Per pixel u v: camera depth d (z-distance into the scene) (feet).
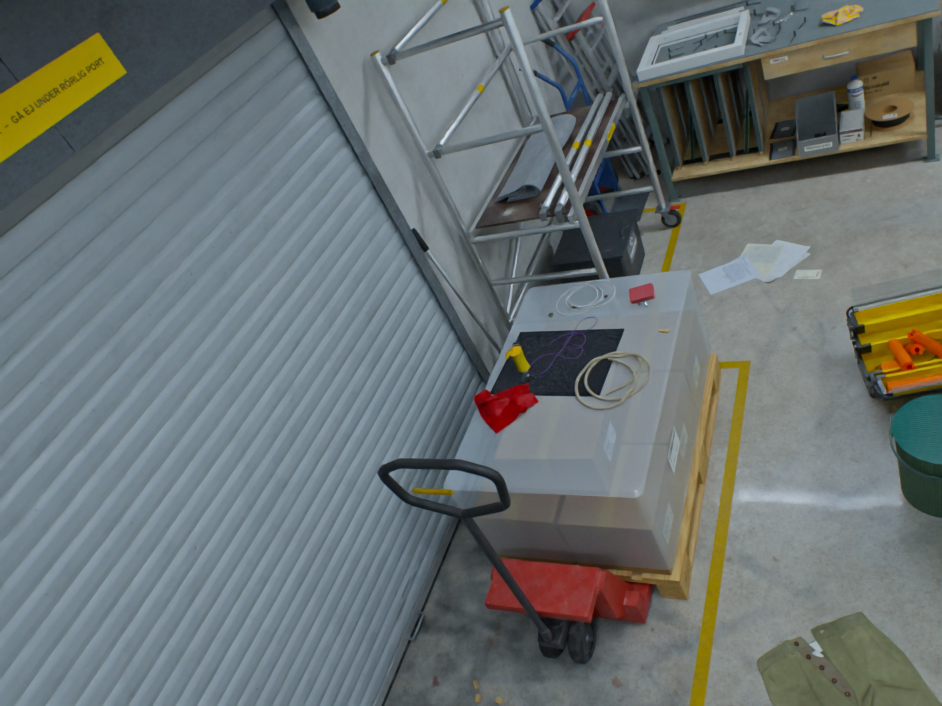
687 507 9.296
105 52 5.433
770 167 15.007
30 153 4.922
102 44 5.415
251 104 8.005
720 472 10.047
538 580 8.361
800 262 12.519
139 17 5.700
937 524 8.317
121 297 6.549
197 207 7.320
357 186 9.539
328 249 8.998
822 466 9.472
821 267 12.217
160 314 6.890
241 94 7.878
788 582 8.535
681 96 15.656
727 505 9.621
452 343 11.341
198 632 7.094
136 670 6.479
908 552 8.221
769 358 11.207
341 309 9.143
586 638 8.688
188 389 7.122
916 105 13.565
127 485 6.503
